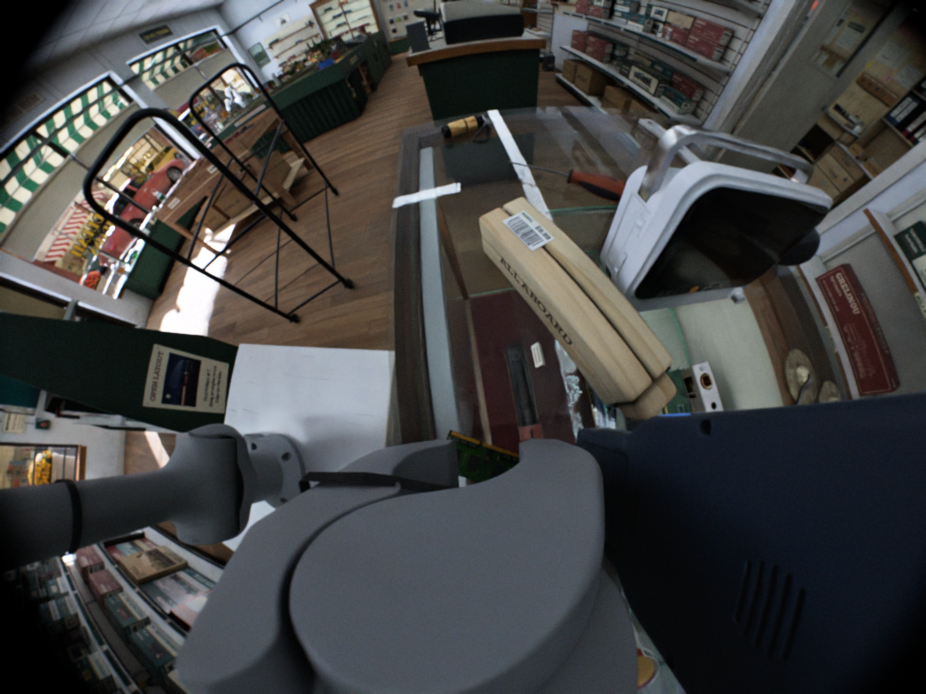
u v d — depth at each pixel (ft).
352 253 4.771
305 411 0.832
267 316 4.585
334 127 7.689
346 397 0.834
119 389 1.241
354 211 5.240
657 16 2.390
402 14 9.931
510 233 0.521
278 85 5.815
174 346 2.143
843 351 1.505
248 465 0.559
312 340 4.221
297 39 9.104
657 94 3.611
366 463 0.211
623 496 0.267
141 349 1.608
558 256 0.494
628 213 0.412
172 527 3.028
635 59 3.786
